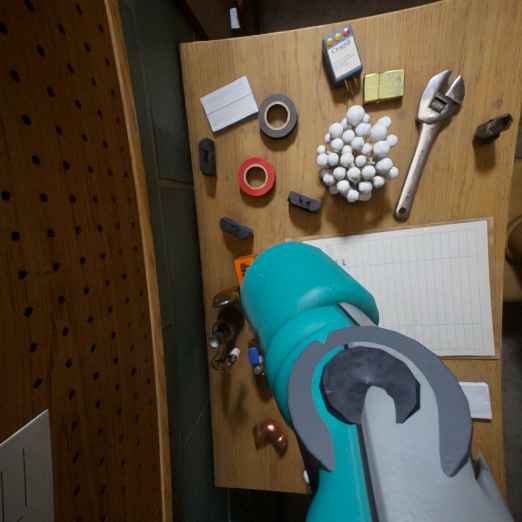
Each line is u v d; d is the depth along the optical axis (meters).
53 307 0.246
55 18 0.267
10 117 0.223
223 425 0.633
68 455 0.264
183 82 0.543
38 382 0.239
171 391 0.480
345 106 0.514
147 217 0.367
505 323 1.399
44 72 0.251
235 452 0.638
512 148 0.494
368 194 0.478
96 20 0.313
